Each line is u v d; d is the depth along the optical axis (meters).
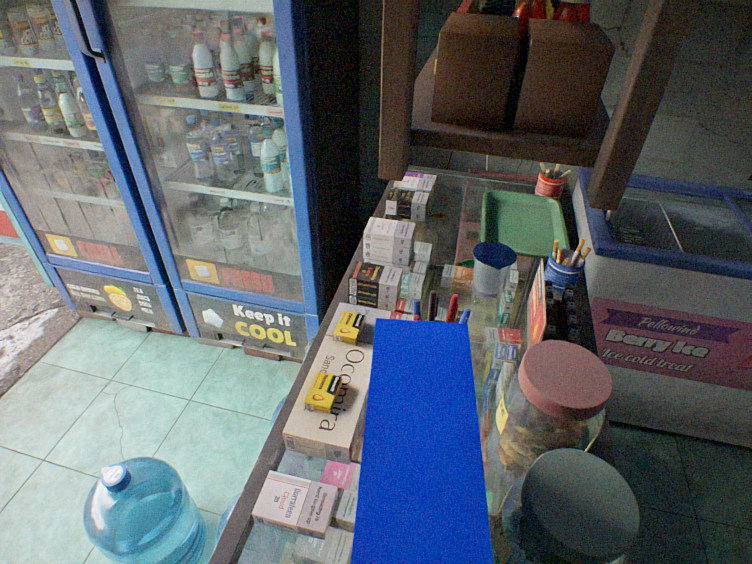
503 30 0.499
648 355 1.563
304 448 0.587
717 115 1.590
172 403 1.912
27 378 1.991
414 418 0.286
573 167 1.841
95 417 1.849
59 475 1.656
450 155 1.882
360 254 0.935
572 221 1.047
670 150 1.705
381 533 0.233
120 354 2.110
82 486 1.627
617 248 1.349
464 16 0.558
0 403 1.887
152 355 2.110
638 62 0.406
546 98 0.502
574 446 0.536
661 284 1.380
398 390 0.302
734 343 1.444
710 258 1.319
